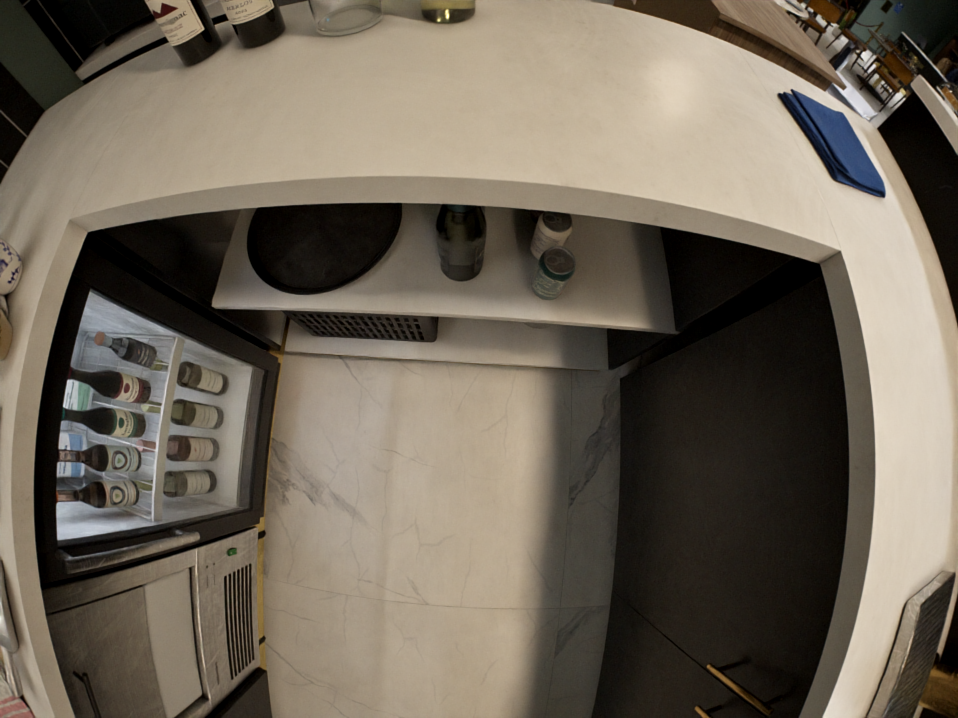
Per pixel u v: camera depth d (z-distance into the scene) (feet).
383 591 3.279
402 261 2.354
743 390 1.683
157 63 1.278
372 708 2.900
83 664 0.840
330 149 1.007
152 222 3.183
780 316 1.415
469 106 1.052
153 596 1.657
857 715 0.447
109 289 1.414
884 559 0.655
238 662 2.358
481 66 1.115
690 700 1.410
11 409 0.787
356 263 2.328
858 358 0.887
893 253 0.972
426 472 3.592
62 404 1.138
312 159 0.998
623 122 1.048
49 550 0.901
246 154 1.016
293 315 2.932
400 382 3.818
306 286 2.290
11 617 0.535
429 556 3.379
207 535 2.267
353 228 2.397
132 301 1.597
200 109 1.104
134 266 1.636
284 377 3.827
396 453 3.638
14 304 0.903
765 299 2.962
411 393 3.790
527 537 3.426
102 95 1.261
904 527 0.675
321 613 3.196
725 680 1.107
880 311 0.891
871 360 0.841
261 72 1.147
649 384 2.838
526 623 3.192
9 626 0.484
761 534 1.362
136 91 1.211
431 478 3.577
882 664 0.509
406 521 3.467
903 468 0.736
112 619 1.197
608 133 1.030
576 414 3.735
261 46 1.213
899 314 0.892
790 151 1.071
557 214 2.029
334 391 3.792
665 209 0.999
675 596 1.968
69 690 0.650
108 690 0.916
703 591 1.697
